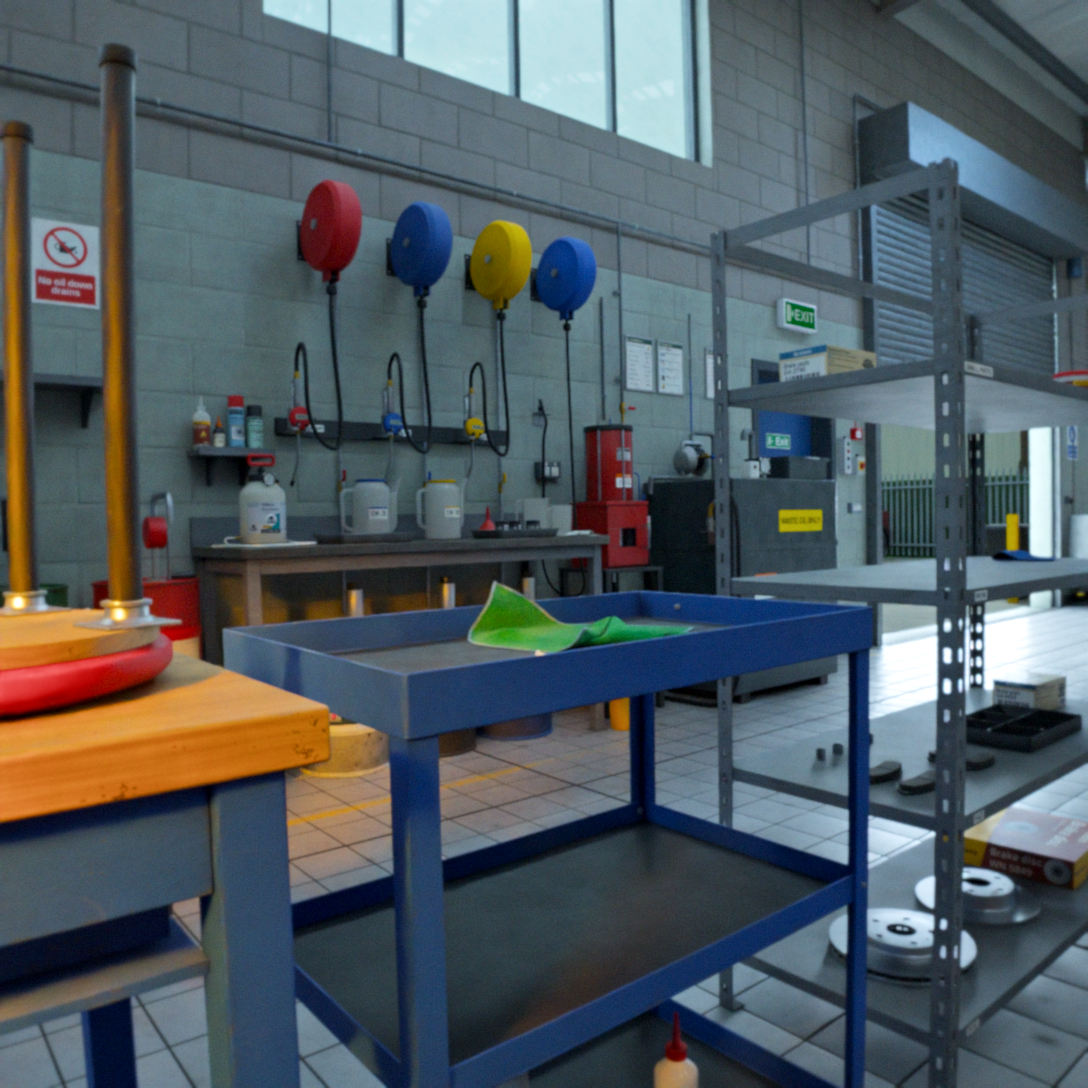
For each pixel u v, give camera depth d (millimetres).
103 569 3381
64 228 3264
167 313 3519
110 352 661
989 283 8049
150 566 3493
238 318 3705
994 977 1613
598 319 5006
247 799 581
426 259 3850
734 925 1116
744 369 5839
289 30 3817
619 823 1497
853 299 6671
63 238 3263
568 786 3377
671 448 5399
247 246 3723
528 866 1329
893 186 1450
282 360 3832
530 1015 918
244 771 569
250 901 582
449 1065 831
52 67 3220
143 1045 1679
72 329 3297
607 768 3611
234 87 3671
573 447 4899
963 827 1423
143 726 549
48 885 512
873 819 2912
